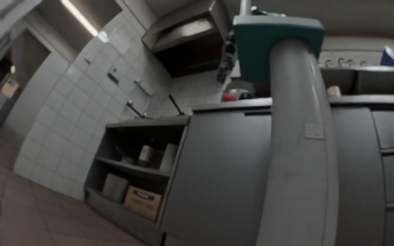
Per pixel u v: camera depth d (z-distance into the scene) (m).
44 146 0.972
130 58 1.778
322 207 0.211
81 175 1.260
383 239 0.263
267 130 0.768
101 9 2.051
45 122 0.986
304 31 0.393
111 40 1.519
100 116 1.473
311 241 0.188
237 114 0.898
